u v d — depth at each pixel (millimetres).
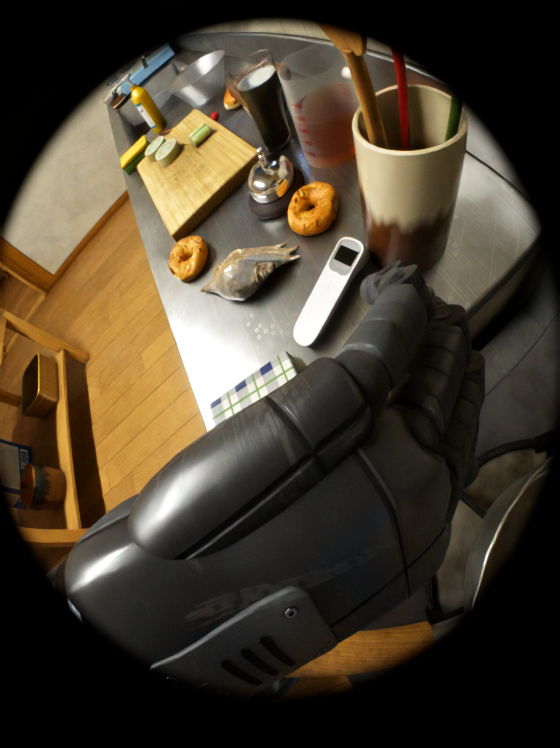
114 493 1463
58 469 1347
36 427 1619
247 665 50
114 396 1713
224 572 50
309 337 333
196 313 455
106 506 1457
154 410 1533
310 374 56
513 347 408
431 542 61
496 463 243
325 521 51
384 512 51
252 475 51
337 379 53
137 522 54
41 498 1161
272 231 446
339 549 50
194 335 440
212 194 508
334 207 392
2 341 1292
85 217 2512
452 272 309
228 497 51
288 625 50
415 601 235
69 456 1384
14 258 2297
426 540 60
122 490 1446
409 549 58
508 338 416
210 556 52
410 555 59
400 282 73
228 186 513
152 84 1224
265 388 333
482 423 262
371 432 55
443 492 58
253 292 399
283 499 52
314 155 432
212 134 596
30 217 2176
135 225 2343
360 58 154
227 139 559
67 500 1284
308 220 387
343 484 53
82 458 1663
